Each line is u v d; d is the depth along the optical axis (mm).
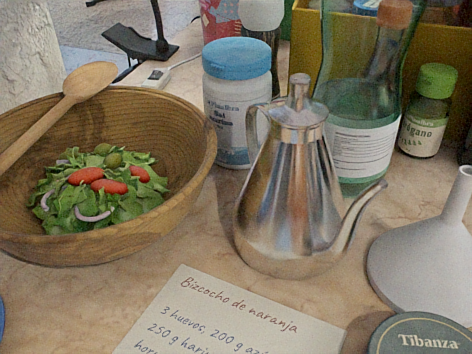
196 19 878
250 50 451
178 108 475
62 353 338
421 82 471
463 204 329
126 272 397
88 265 404
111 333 351
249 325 353
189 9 3387
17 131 465
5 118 455
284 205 354
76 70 508
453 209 333
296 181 346
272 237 367
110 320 360
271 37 519
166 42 737
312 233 363
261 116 471
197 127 451
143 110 500
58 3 3540
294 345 340
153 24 3158
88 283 388
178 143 484
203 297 374
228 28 695
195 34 819
